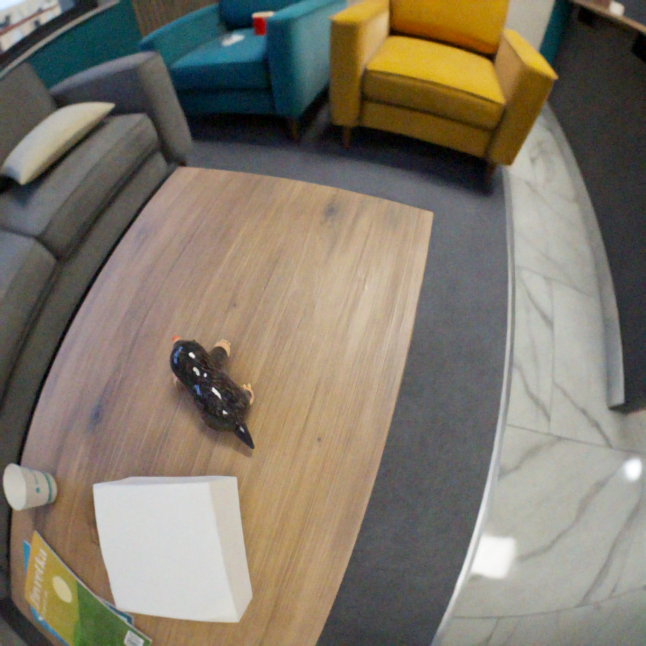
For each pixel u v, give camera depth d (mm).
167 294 447
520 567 592
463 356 848
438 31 879
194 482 274
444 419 778
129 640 218
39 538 267
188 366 322
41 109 623
